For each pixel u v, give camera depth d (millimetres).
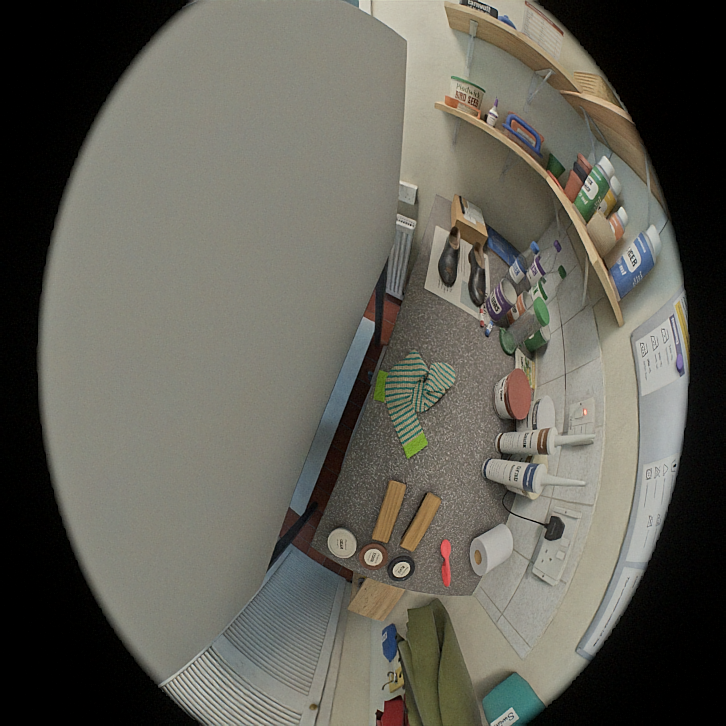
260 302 150
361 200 261
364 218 303
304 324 249
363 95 114
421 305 492
